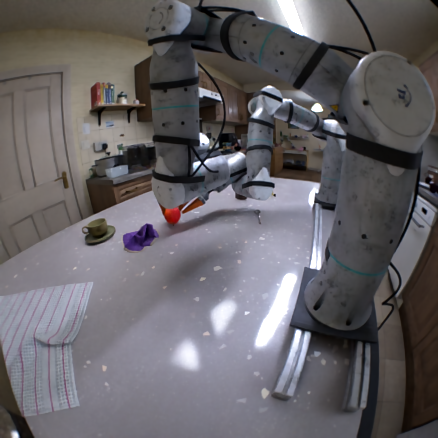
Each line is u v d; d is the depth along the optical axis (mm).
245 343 290
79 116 1213
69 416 122
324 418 131
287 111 681
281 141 6492
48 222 1212
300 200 971
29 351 198
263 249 568
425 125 88
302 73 201
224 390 210
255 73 2833
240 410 176
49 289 399
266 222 742
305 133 5977
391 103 104
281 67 219
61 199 1283
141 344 290
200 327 331
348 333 230
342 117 224
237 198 1030
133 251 596
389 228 167
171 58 247
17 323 257
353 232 208
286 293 393
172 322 343
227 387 215
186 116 327
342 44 1156
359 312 230
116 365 241
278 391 178
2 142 685
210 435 141
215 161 480
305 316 288
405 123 104
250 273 472
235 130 3685
